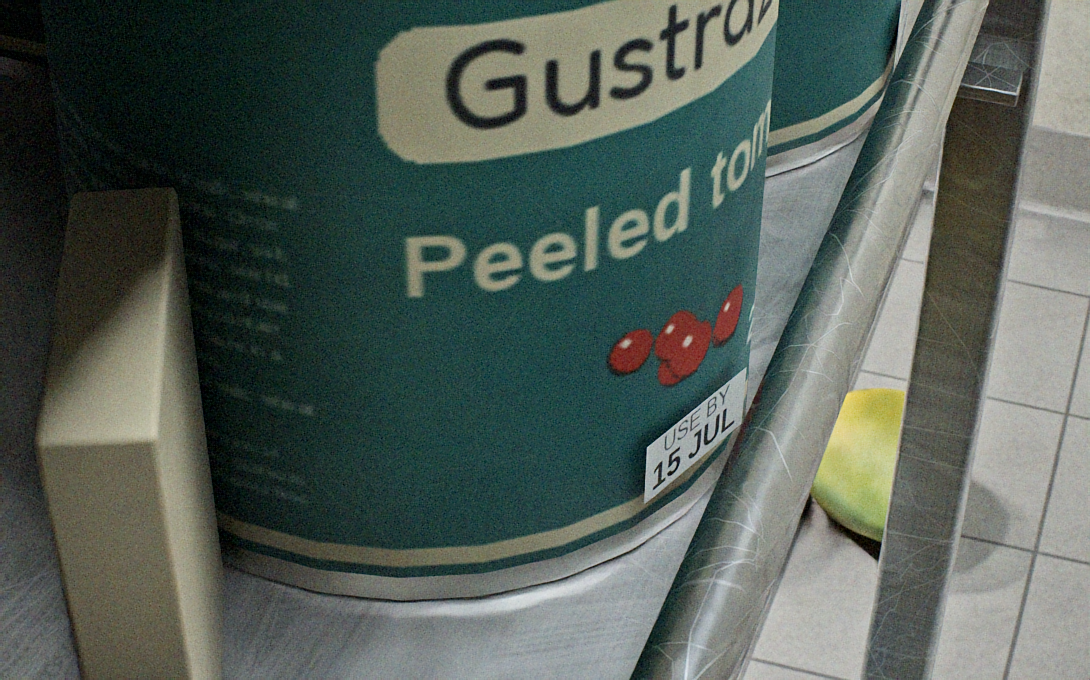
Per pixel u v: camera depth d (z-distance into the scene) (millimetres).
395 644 414
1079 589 1626
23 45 598
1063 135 2037
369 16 341
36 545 436
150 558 325
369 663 409
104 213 362
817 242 536
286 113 355
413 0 339
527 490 411
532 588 427
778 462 342
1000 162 698
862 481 1607
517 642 414
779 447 345
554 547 423
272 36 346
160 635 336
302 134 357
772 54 410
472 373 389
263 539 422
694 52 372
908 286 1980
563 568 428
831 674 1551
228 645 413
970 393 760
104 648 337
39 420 314
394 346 383
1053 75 2006
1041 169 2069
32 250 531
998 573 1643
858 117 576
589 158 369
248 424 404
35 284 518
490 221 369
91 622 333
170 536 323
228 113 359
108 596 329
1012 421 1807
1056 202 2085
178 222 369
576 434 407
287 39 345
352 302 378
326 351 386
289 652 411
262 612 421
